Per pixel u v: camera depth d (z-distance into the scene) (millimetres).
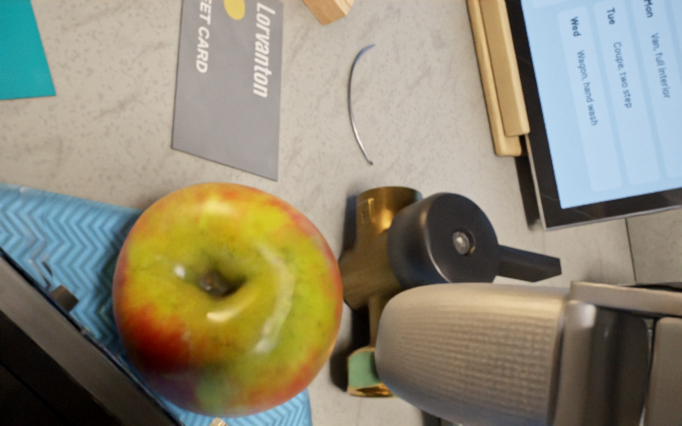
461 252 310
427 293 123
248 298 226
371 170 380
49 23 264
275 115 336
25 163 249
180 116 297
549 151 469
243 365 220
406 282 308
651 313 111
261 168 324
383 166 388
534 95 472
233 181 313
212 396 224
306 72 358
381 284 325
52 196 252
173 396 229
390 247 311
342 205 359
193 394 225
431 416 380
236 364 220
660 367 97
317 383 327
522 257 332
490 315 114
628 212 455
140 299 225
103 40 279
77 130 265
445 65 449
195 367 220
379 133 390
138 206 277
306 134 350
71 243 253
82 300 253
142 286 226
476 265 310
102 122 273
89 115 269
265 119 331
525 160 501
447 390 116
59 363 153
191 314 223
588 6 464
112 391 159
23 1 257
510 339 112
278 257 229
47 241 247
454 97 450
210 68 313
